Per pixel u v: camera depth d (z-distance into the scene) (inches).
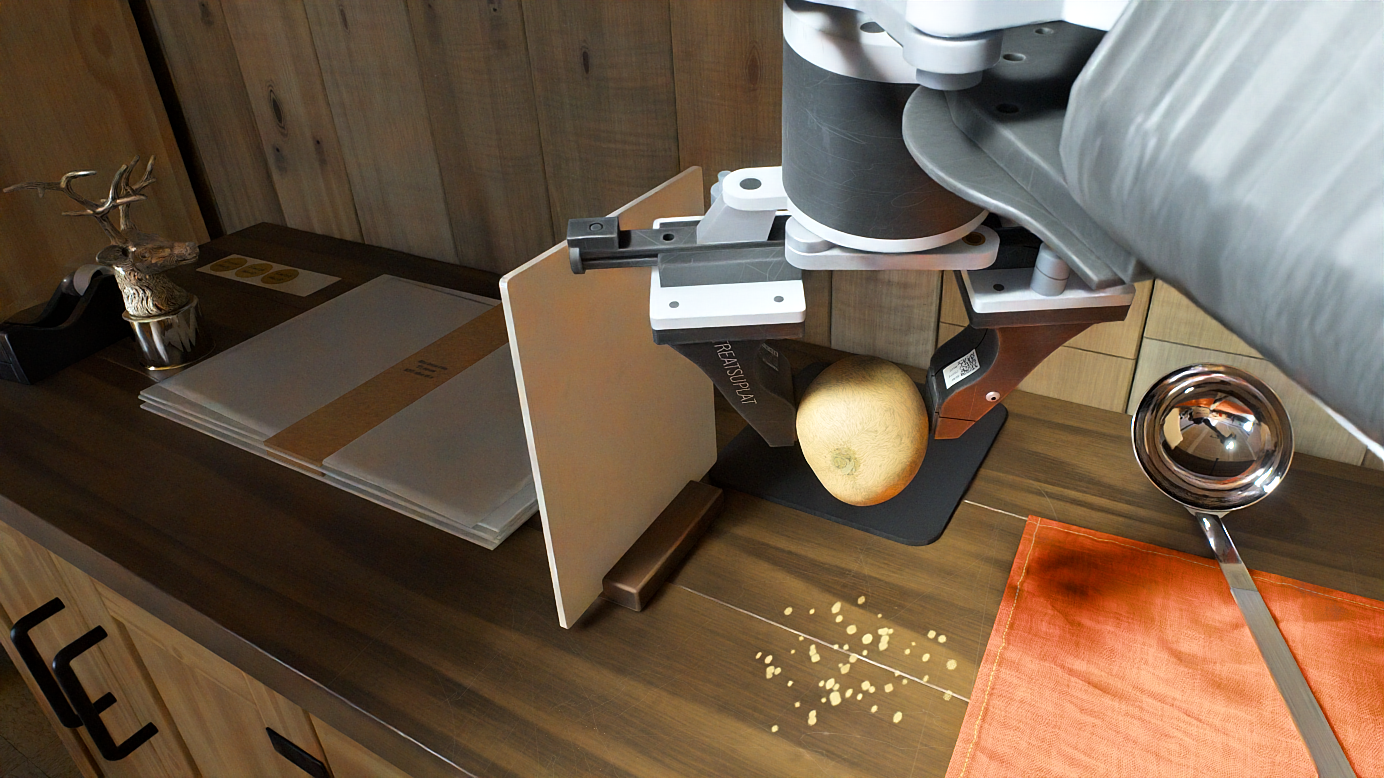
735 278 9.90
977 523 21.23
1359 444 22.25
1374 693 16.42
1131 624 18.18
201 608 20.17
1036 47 5.79
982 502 21.89
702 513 21.16
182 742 28.89
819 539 21.04
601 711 17.09
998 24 4.52
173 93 42.88
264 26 37.16
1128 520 21.02
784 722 16.64
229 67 39.74
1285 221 2.25
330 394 27.19
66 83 38.32
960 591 19.32
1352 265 2.12
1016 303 9.52
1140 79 2.62
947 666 17.57
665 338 9.86
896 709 16.75
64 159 38.90
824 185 8.55
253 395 27.40
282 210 42.70
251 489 24.08
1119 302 9.52
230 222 45.56
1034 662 17.46
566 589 18.15
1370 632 17.67
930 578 19.71
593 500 18.38
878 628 18.53
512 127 32.44
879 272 27.13
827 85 7.82
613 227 9.84
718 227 9.69
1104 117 2.74
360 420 25.76
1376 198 2.09
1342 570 19.23
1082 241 4.38
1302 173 2.22
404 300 33.00
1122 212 2.76
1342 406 2.30
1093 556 19.98
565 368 16.55
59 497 24.25
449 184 35.59
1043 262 9.26
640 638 18.65
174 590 20.74
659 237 9.98
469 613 19.56
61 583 27.12
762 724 16.63
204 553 21.85
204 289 36.49
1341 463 22.45
